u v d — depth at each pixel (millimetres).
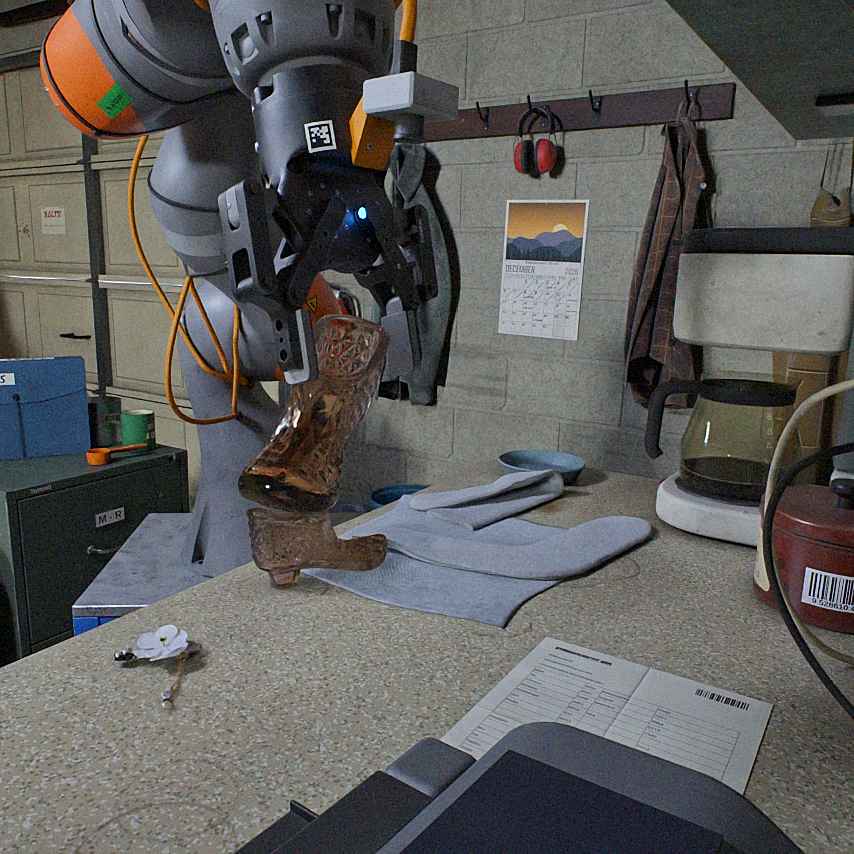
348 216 432
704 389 863
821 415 1950
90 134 750
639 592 698
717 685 544
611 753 256
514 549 775
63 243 3761
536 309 2466
